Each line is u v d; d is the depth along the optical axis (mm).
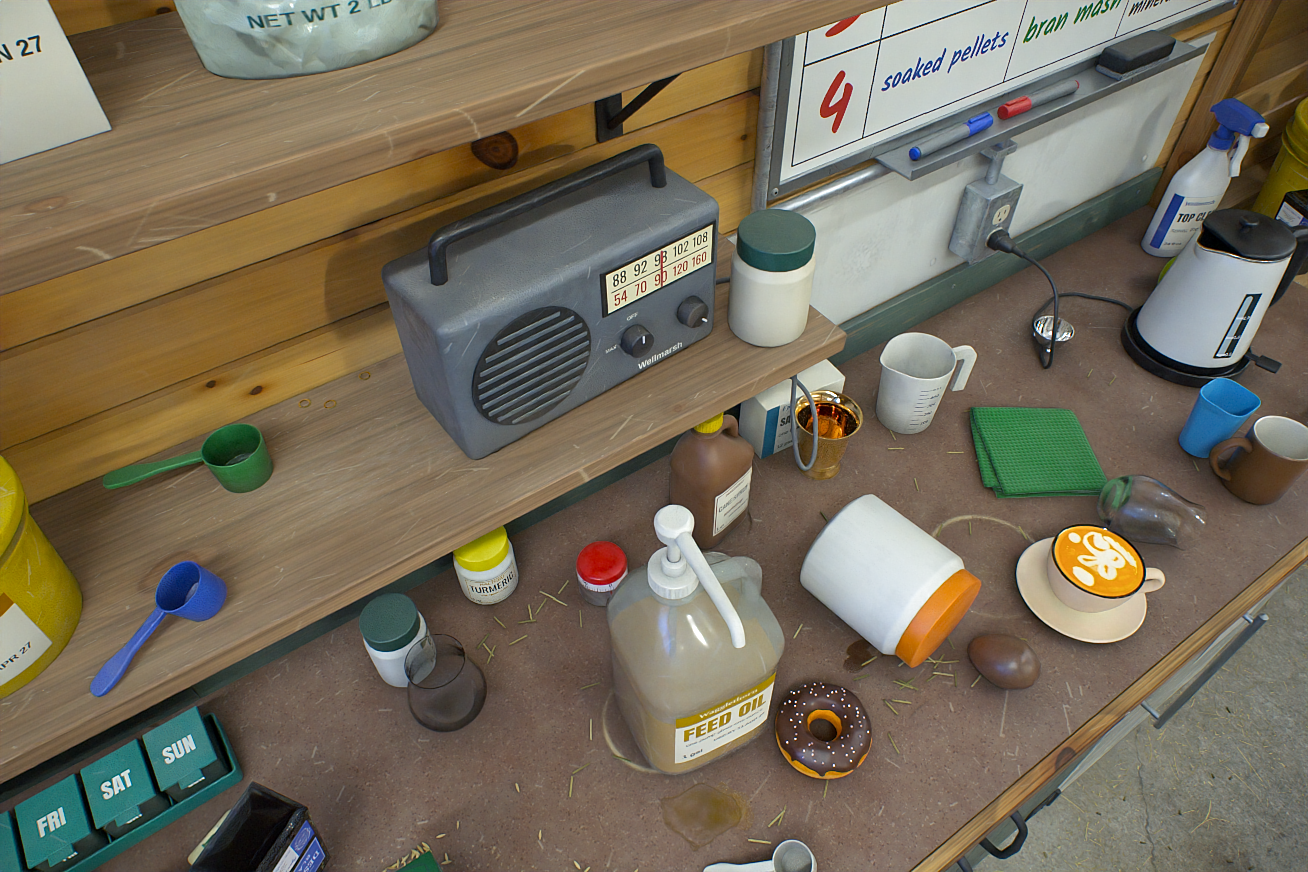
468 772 937
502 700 992
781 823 897
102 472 769
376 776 935
